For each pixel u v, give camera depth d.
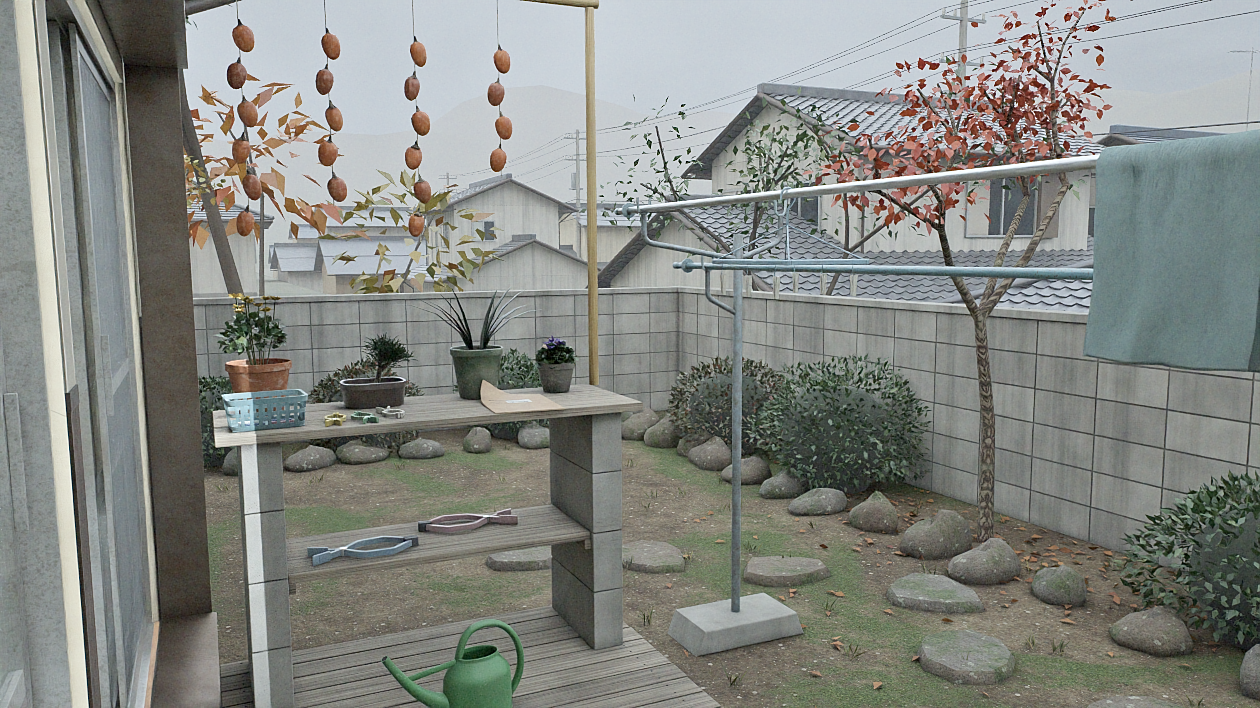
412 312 8.127
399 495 6.106
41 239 1.333
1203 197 1.525
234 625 3.992
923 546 4.770
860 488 6.093
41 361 1.339
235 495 6.139
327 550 2.640
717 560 4.780
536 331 8.636
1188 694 3.327
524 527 2.915
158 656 2.881
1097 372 4.946
